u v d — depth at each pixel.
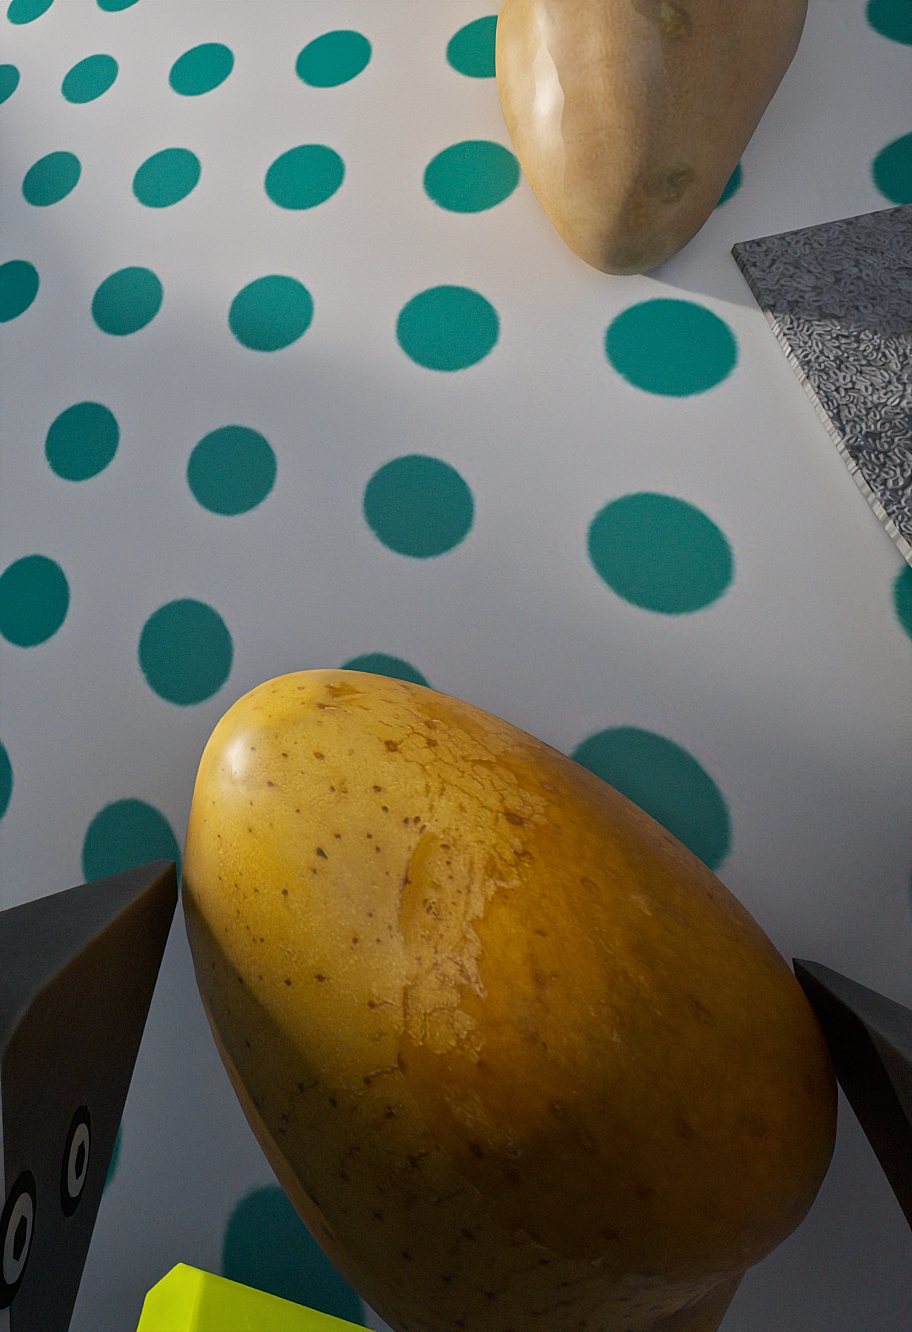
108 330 0.234
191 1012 0.152
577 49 0.159
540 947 0.091
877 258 0.155
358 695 0.124
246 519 0.190
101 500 0.210
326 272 0.211
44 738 0.188
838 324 0.153
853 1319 0.106
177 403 0.213
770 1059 0.084
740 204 0.173
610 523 0.157
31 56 0.310
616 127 0.154
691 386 0.162
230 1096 0.144
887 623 0.134
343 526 0.180
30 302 0.252
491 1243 0.086
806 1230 0.111
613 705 0.145
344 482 0.184
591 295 0.178
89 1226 0.088
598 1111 0.083
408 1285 0.092
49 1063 0.083
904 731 0.128
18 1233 0.074
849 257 0.157
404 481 0.178
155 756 0.175
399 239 0.206
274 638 0.176
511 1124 0.086
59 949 0.092
